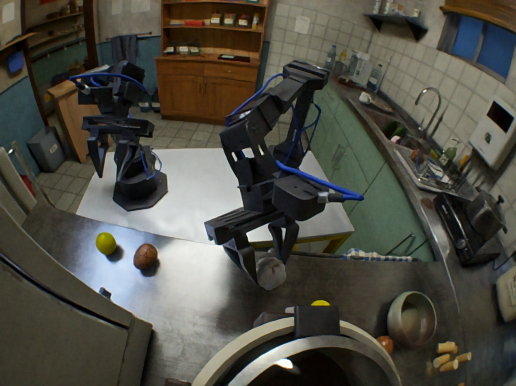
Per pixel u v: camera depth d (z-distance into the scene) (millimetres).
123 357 169
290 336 254
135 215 598
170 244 391
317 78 384
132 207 606
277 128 2550
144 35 1879
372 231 895
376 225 871
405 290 367
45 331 69
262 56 2077
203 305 321
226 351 162
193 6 1644
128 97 305
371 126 983
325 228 663
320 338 159
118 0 1471
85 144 1637
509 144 389
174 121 2384
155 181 663
